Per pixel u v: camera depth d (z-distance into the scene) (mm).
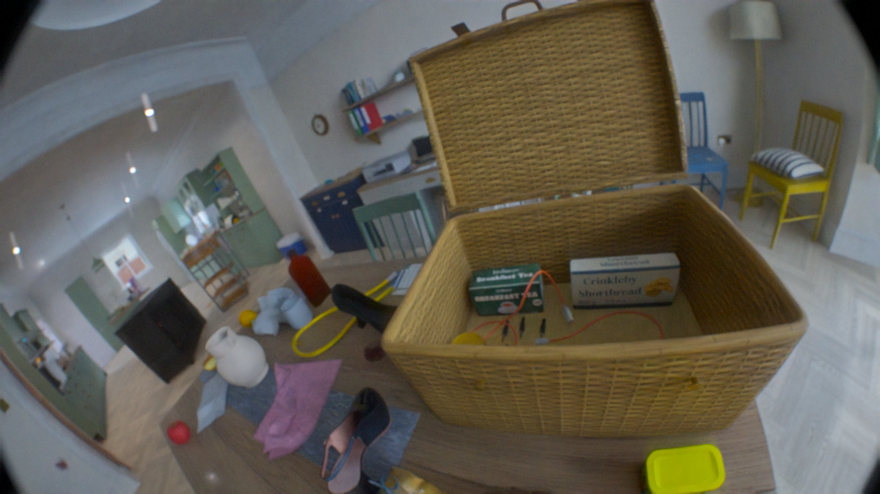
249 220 3686
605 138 408
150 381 2414
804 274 810
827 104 543
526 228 501
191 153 3819
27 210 1168
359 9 1820
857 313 462
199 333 2875
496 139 482
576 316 468
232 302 3480
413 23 1829
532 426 326
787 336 125
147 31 1030
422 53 434
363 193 2462
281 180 2848
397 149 2651
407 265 887
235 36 1952
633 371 204
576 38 354
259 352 642
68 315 3301
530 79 414
